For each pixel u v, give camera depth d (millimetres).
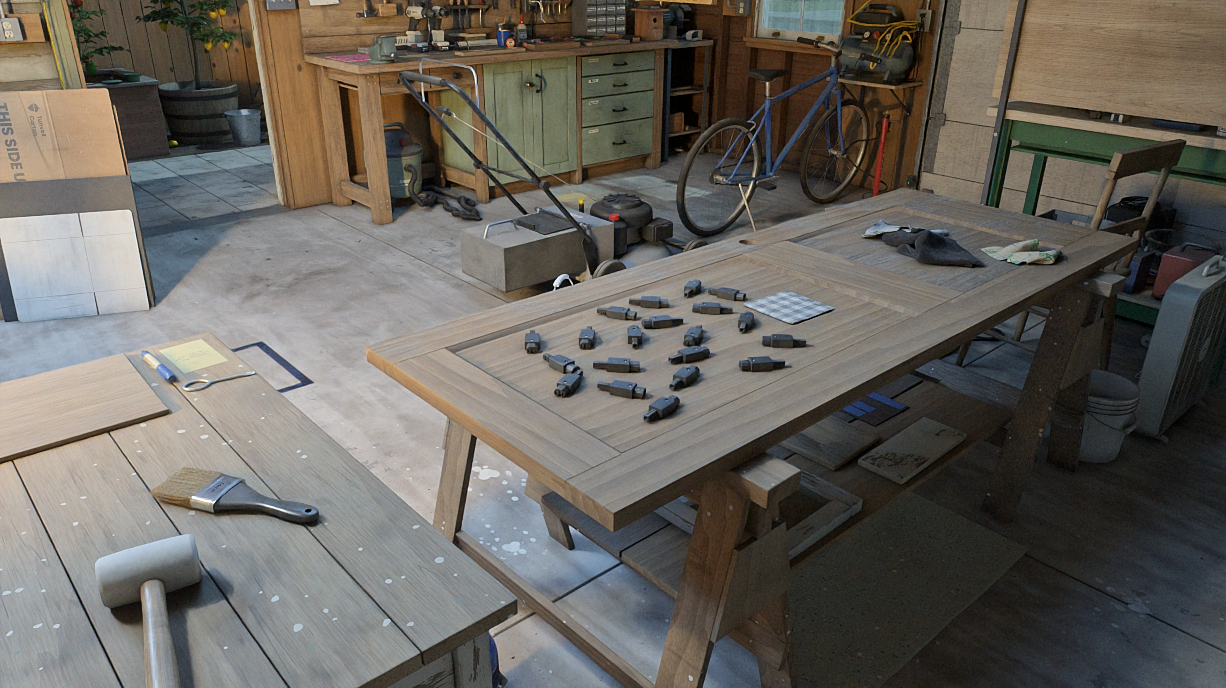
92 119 3605
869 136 5829
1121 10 3139
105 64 6979
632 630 2066
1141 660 1997
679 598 1536
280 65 4988
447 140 5677
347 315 3802
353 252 4581
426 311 3854
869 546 2367
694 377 1665
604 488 1314
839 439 2354
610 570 2271
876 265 2291
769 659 1738
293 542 1083
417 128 5696
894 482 2199
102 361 1524
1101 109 3275
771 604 1671
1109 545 2384
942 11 5146
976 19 5048
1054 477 2690
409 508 1152
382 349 1756
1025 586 2226
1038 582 2241
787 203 5565
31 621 952
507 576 1891
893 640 2045
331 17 5084
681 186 4553
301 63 5064
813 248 2416
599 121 5895
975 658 1997
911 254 2364
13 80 4254
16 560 1046
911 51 5299
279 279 4200
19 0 4172
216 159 6513
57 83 4379
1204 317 2777
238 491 1153
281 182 5283
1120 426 2714
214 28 7430
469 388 1606
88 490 1181
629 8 6564
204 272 4277
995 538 2406
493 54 5124
